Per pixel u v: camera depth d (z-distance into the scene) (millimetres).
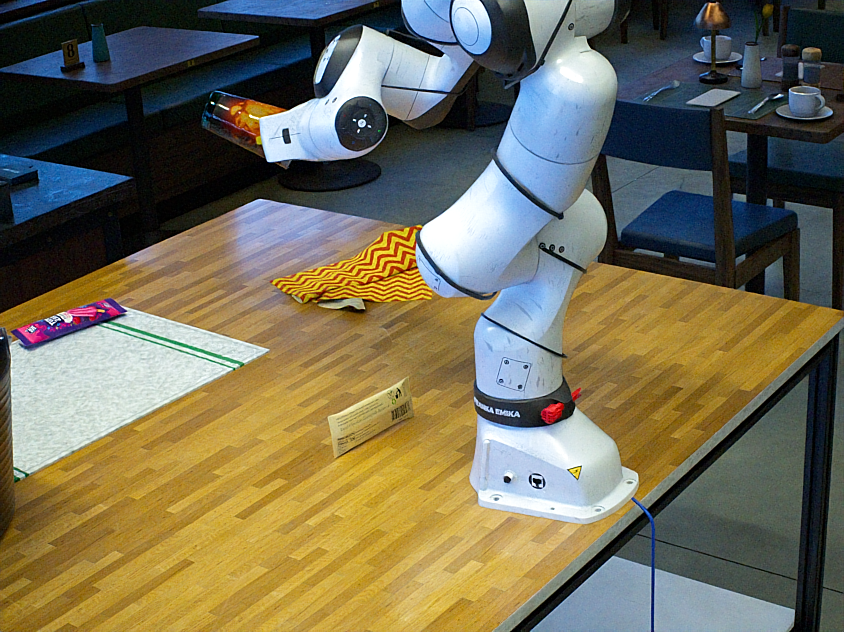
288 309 2534
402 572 1764
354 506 1913
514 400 1857
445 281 1752
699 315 2424
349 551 1813
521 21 1540
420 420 2128
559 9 1564
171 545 1842
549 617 2712
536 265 1792
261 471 2010
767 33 8041
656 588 2780
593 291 2540
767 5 3991
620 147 3706
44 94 5326
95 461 2057
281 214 3000
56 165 3045
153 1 5722
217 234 2910
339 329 2444
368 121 1871
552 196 1688
